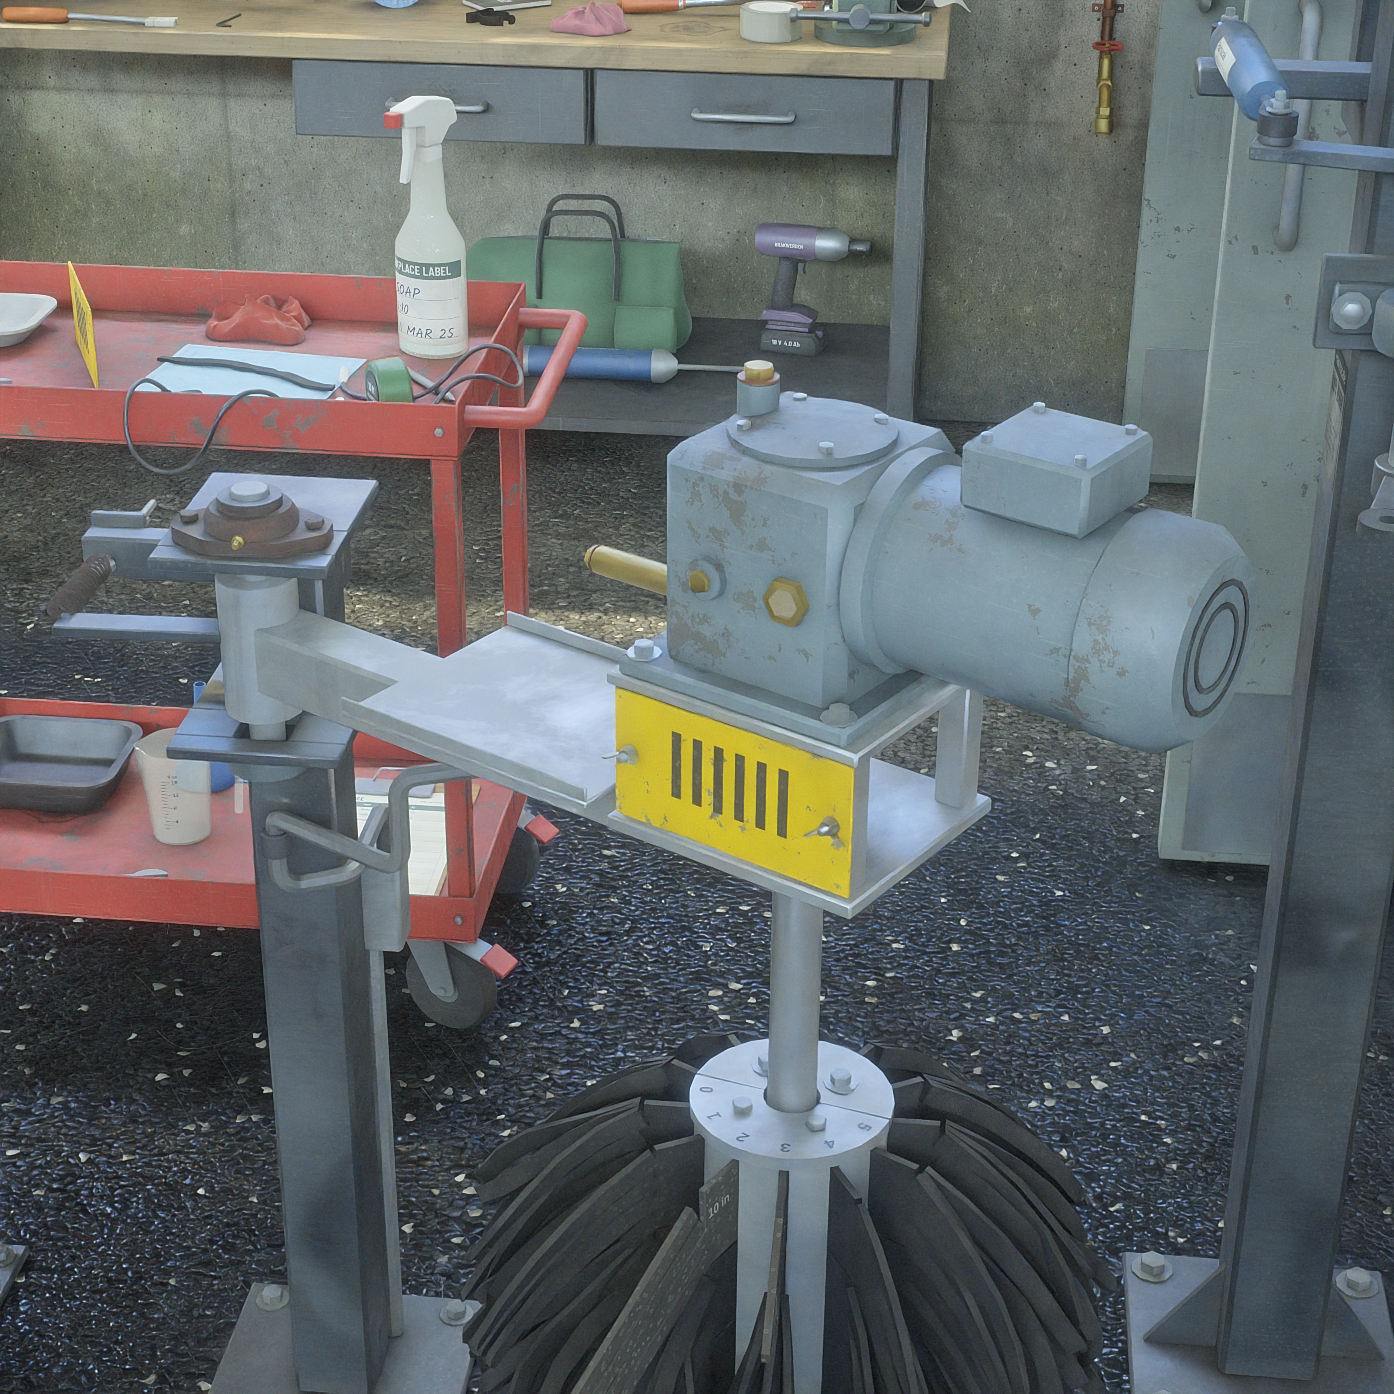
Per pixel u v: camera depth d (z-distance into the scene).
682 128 4.217
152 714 3.501
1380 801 2.293
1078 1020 3.213
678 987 3.274
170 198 5.106
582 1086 3.077
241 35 4.209
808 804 1.700
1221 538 1.559
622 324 4.768
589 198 4.821
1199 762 3.478
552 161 4.984
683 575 1.715
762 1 4.235
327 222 5.092
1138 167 4.862
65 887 3.106
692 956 3.340
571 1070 3.107
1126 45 4.762
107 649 4.159
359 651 2.052
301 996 2.357
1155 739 1.563
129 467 4.881
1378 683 2.242
